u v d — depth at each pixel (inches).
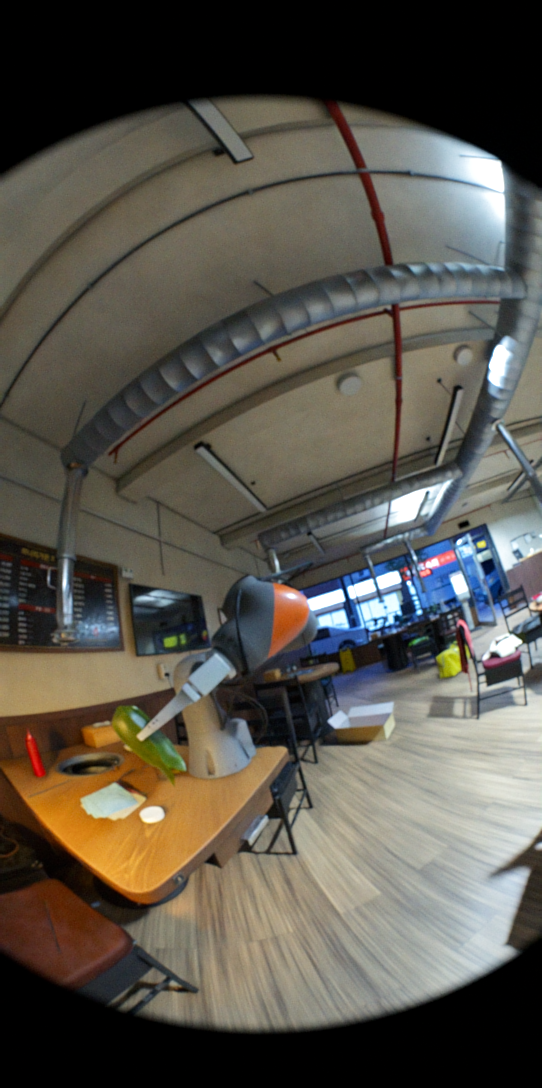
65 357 35.16
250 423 67.30
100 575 64.82
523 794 16.31
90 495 68.57
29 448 48.35
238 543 147.23
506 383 40.42
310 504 128.56
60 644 46.71
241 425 67.32
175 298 32.67
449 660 104.33
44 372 35.54
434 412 77.61
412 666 156.86
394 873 16.44
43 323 24.53
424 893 9.52
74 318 27.63
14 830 11.68
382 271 21.77
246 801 19.71
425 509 167.86
